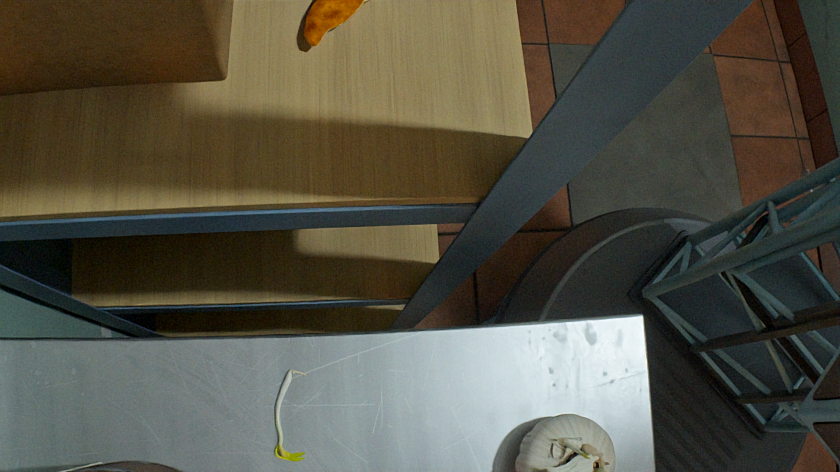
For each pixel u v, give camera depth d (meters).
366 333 0.430
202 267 0.736
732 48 1.572
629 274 1.078
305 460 0.407
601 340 0.449
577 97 0.255
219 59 0.363
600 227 1.131
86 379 0.396
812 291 0.836
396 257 0.769
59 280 0.676
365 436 0.415
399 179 0.391
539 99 1.459
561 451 0.392
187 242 0.740
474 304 1.344
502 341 0.440
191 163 0.376
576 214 1.412
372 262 0.764
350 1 0.399
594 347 0.447
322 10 0.397
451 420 0.425
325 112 0.394
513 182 0.357
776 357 0.869
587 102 0.260
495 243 0.502
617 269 1.077
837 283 1.404
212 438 0.401
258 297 0.738
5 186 0.356
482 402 0.430
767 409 1.038
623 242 1.089
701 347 1.008
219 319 1.113
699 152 1.489
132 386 0.400
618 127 0.288
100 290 0.713
